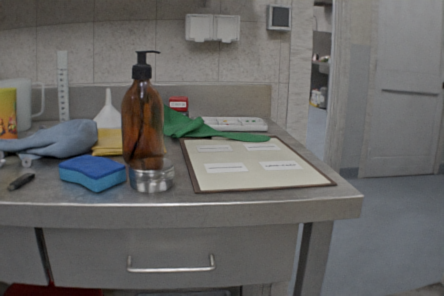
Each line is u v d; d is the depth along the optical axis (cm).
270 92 107.3
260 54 105.8
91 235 53.4
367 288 165.6
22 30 93.7
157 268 52.4
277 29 100.3
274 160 69.4
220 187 55.9
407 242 207.1
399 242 207.8
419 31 288.8
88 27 96.8
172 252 55.9
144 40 100.2
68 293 95.9
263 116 109.1
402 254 194.1
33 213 48.0
